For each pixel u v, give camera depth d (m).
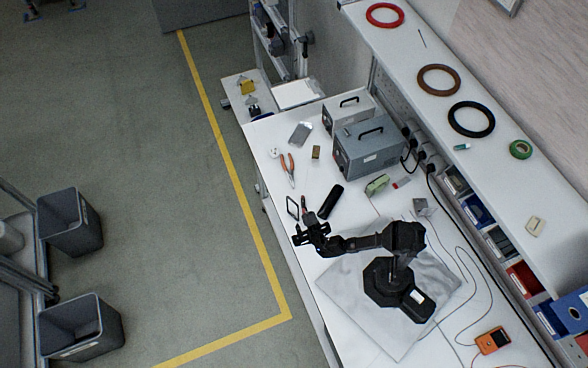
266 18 2.283
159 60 3.570
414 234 1.183
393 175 1.840
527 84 1.167
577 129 1.059
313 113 2.043
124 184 2.881
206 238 2.653
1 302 1.962
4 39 3.746
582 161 1.077
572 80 1.026
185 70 3.498
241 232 2.674
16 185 2.884
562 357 1.415
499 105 1.296
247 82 2.803
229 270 2.535
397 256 1.432
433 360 1.422
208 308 2.409
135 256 2.589
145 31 3.786
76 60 3.582
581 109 1.029
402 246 1.161
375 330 1.461
